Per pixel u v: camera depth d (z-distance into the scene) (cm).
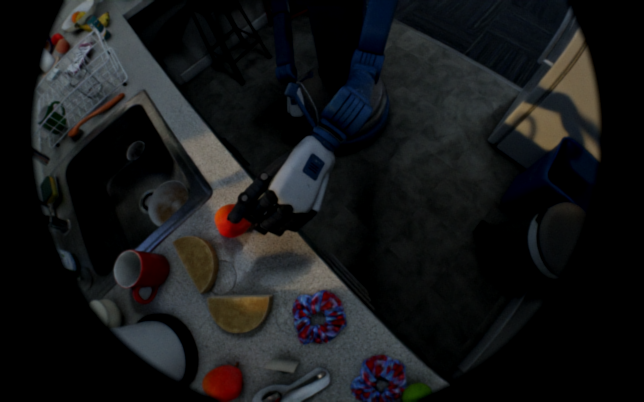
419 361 39.6
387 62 189.8
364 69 75.2
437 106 165.8
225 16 201.2
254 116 184.0
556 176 114.2
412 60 187.3
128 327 38.7
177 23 176.8
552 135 106.0
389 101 173.1
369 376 38.4
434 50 189.1
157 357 35.9
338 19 114.9
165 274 52.2
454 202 135.7
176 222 58.9
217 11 193.5
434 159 149.1
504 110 156.9
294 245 53.2
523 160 131.3
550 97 95.6
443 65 181.1
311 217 45.4
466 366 91.2
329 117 48.0
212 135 70.0
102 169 85.3
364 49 82.2
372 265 127.3
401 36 200.8
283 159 44.4
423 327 109.9
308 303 46.4
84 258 57.2
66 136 80.4
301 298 47.5
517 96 153.8
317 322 45.5
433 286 118.0
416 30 201.7
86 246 59.4
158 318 47.5
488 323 104.8
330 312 45.1
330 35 124.1
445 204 136.0
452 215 132.7
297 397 38.5
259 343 44.9
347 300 46.7
